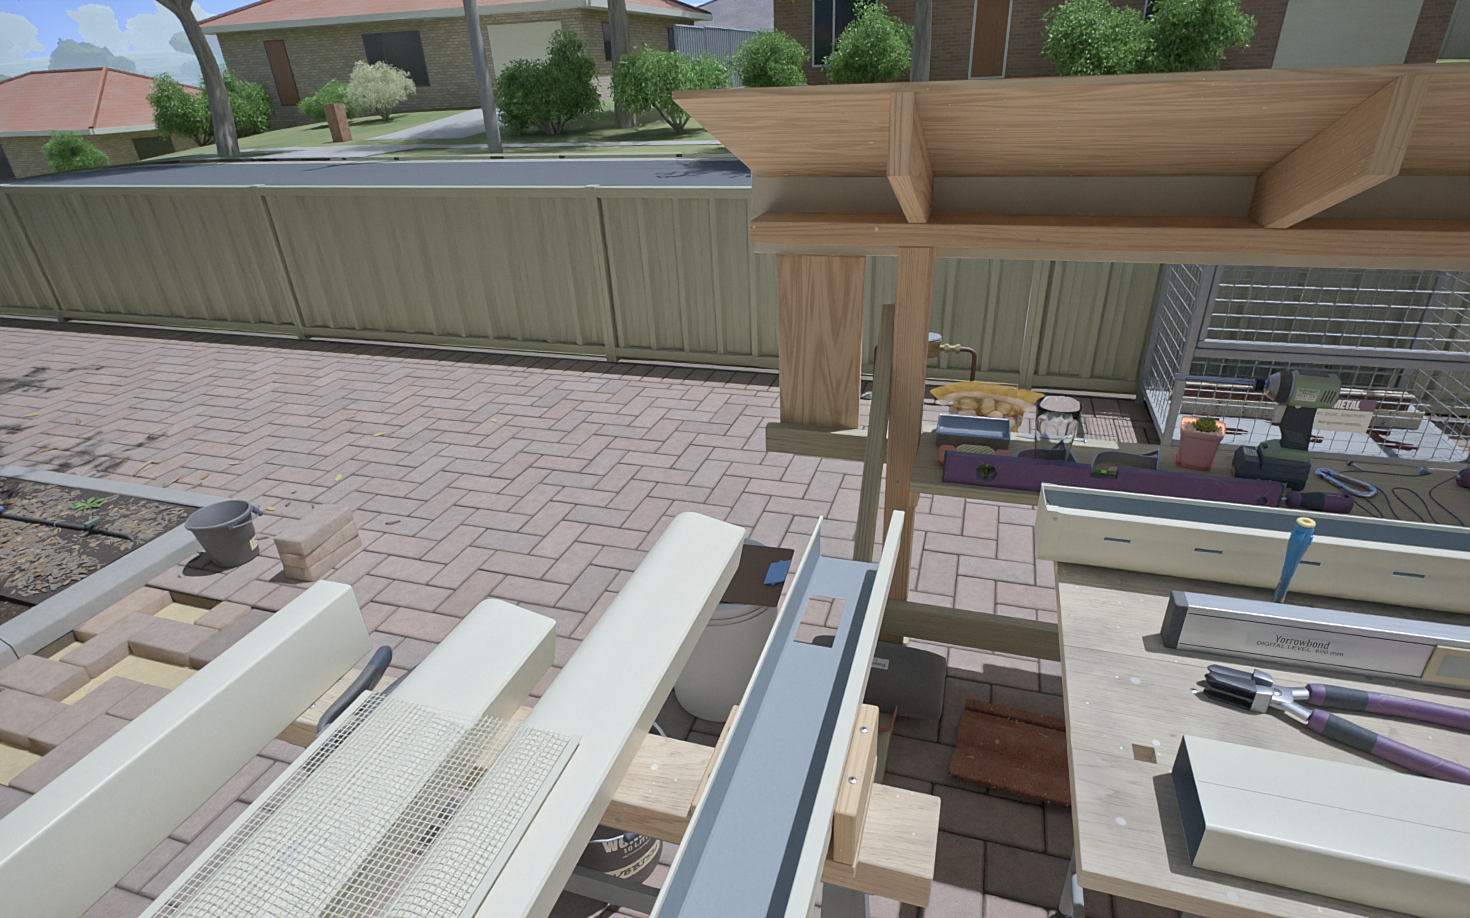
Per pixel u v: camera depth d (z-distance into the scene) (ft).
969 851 5.009
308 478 10.154
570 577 7.916
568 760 2.332
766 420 11.257
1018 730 5.686
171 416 12.305
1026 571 7.704
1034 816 5.220
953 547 8.131
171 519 8.918
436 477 10.038
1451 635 2.500
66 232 16.499
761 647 5.840
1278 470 4.840
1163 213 4.857
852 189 5.347
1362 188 3.449
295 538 7.849
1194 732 2.438
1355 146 3.369
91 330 17.030
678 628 2.895
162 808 2.398
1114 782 2.283
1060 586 3.135
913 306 5.214
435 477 10.040
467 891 1.958
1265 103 3.451
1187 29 55.475
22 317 18.398
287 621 2.857
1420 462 8.631
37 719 6.394
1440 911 1.865
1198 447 5.081
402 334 14.913
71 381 14.002
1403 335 10.023
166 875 5.069
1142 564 3.091
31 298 17.808
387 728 2.432
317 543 8.003
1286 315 10.169
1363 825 1.943
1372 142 3.217
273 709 2.757
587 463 10.242
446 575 8.034
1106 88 3.400
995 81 3.479
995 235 4.854
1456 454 8.687
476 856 2.020
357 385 13.238
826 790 2.071
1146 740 2.417
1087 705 2.557
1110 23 57.725
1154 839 2.113
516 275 13.670
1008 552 8.016
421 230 13.827
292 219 14.550
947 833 5.135
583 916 4.718
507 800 2.187
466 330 14.496
